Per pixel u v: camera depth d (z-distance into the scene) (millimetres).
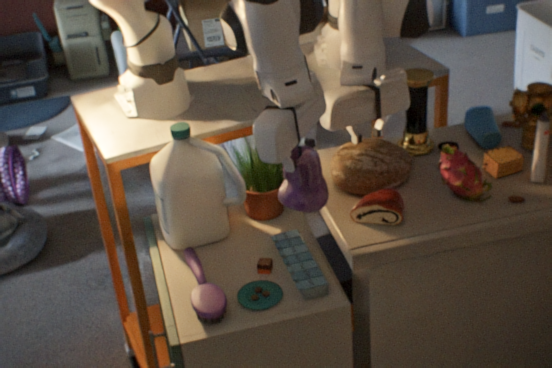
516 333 1795
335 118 1653
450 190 1720
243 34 1388
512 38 4771
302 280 1656
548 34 3458
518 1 4786
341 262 2524
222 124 1972
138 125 1999
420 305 1683
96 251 3227
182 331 1550
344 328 1607
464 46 4723
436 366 1783
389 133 3891
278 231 1811
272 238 1743
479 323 1751
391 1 1651
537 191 1693
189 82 2198
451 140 1903
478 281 1691
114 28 4873
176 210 1717
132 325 2496
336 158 1733
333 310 1577
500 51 4624
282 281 1658
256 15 1327
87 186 3664
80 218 3442
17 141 4090
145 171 3744
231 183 3599
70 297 2990
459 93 4205
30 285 3070
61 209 3513
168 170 1695
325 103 1528
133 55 1962
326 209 1692
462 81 4325
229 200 1738
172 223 1736
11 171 3411
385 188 1716
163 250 1780
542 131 1663
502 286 1715
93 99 2147
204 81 2197
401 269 1623
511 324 1777
